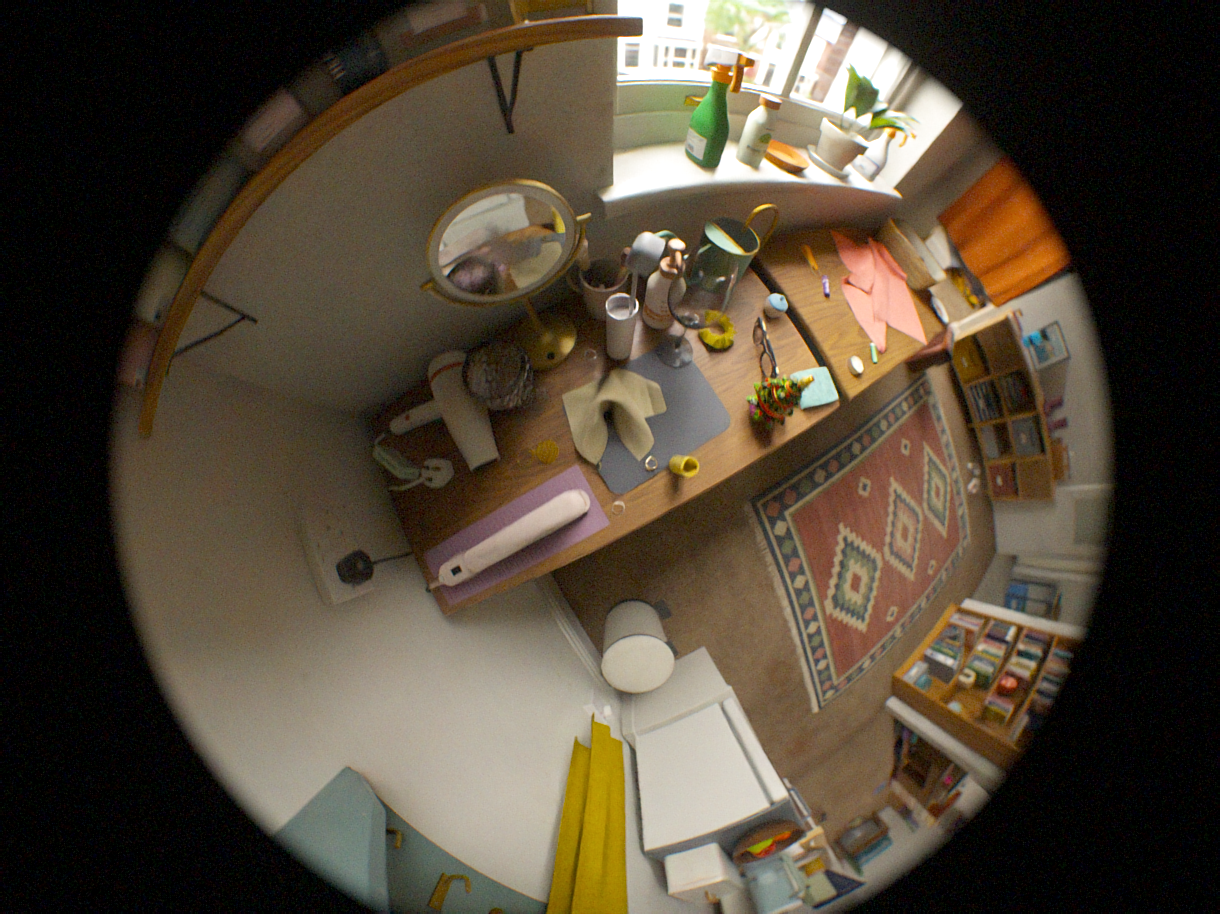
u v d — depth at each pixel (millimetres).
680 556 1181
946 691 611
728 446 464
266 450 223
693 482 460
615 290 396
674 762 583
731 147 312
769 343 445
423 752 226
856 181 316
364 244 197
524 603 847
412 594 428
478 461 408
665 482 460
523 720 475
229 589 108
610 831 272
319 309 223
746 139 252
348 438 425
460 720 335
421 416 428
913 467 1194
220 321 101
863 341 473
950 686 613
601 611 1163
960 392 1245
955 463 1190
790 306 493
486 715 396
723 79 135
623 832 275
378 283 261
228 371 153
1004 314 556
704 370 476
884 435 1213
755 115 199
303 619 195
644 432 441
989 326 693
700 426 464
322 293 208
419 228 228
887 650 1092
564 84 121
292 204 87
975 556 1121
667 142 311
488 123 141
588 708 746
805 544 1171
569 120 172
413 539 455
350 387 391
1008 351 606
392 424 435
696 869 206
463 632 503
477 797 228
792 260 491
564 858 175
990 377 842
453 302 291
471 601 445
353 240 181
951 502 1166
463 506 459
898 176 275
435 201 206
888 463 1198
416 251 256
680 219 413
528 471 464
